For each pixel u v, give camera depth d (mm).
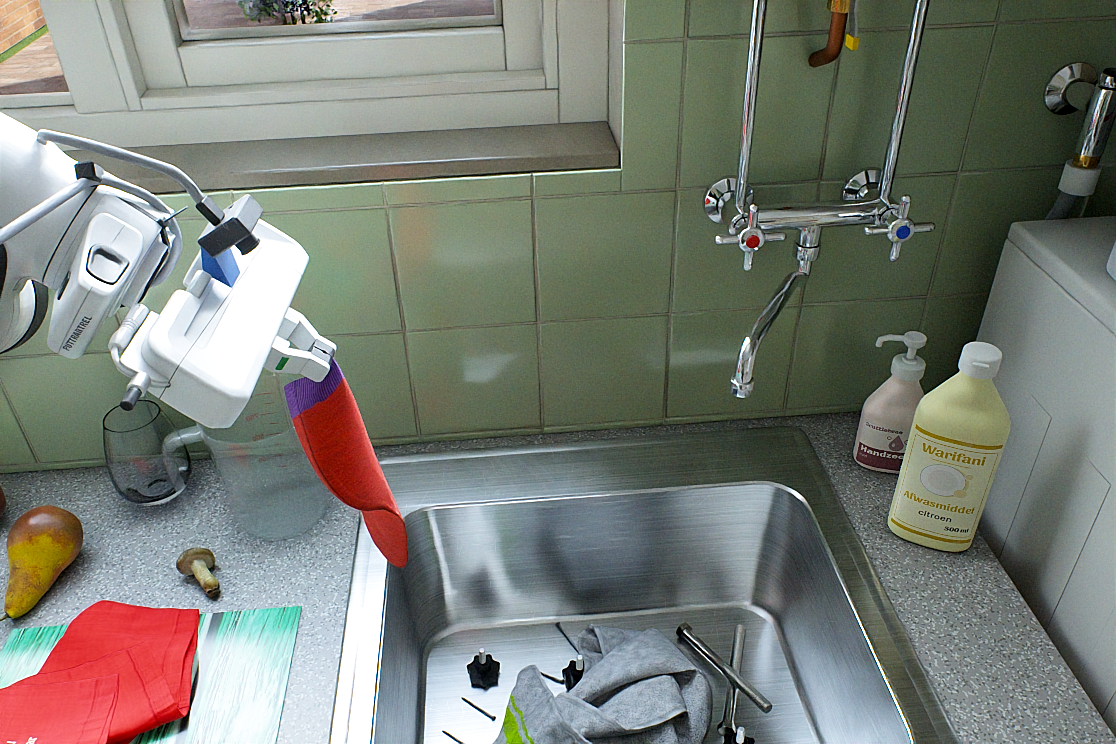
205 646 858
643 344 1052
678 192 945
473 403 1081
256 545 970
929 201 975
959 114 920
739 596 1121
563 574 1079
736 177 890
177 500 1033
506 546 1048
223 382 580
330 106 962
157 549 969
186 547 970
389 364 1039
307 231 935
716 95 887
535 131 972
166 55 950
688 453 1072
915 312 1057
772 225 903
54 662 834
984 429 839
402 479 1048
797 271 948
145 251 593
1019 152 950
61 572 946
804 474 1036
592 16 931
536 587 1087
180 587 924
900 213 872
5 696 794
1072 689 797
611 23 922
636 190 939
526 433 1115
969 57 886
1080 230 914
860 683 863
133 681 816
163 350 567
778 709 1003
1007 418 842
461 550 1046
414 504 1013
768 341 1064
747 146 866
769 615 1107
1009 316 951
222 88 960
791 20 851
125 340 570
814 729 979
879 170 941
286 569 940
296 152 940
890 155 885
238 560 953
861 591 892
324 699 809
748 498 1039
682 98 888
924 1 801
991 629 852
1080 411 844
